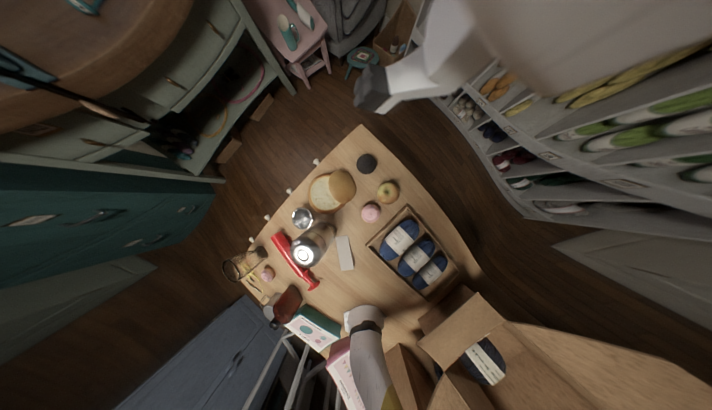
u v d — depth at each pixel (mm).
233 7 643
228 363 1025
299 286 530
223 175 1362
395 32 1107
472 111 1034
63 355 1478
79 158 719
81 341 1473
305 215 497
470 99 968
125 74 594
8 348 1377
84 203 866
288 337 1356
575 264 1194
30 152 682
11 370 1487
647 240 1096
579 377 324
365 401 274
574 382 345
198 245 1416
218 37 643
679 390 288
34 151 682
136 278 1413
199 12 605
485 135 1061
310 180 516
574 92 747
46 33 572
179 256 1431
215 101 952
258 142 1326
